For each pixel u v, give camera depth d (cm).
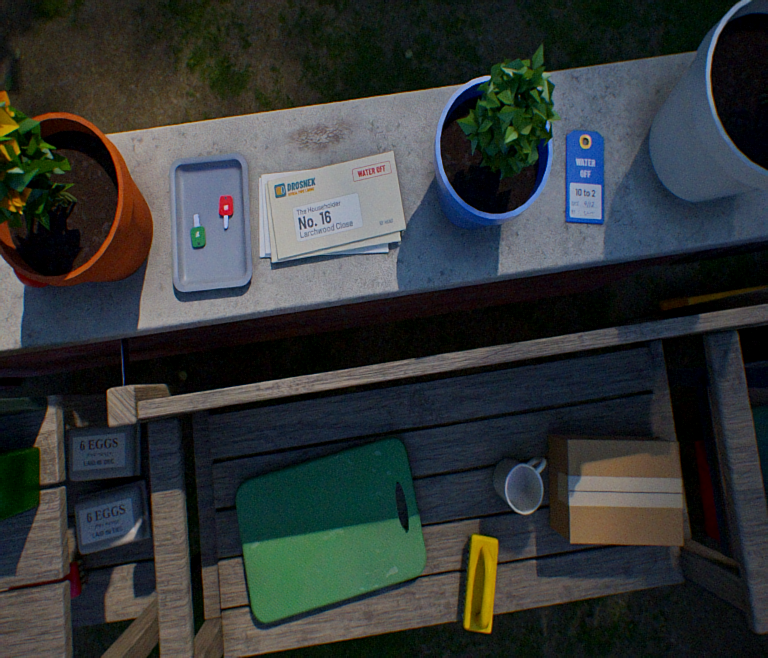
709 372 89.2
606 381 106.6
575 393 106.3
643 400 106.3
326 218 76.2
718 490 123.2
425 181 78.3
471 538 99.8
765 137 64.7
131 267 73.6
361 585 99.5
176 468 85.1
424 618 101.7
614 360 107.0
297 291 76.5
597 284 137.6
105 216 64.8
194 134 78.6
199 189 77.5
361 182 76.8
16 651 65.6
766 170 61.4
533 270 77.4
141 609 108.1
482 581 98.5
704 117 63.3
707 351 89.2
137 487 104.8
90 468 104.0
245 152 78.4
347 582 99.5
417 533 100.5
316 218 76.2
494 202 67.1
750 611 84.8
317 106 79.3
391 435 105.1
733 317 74.4
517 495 103.6
